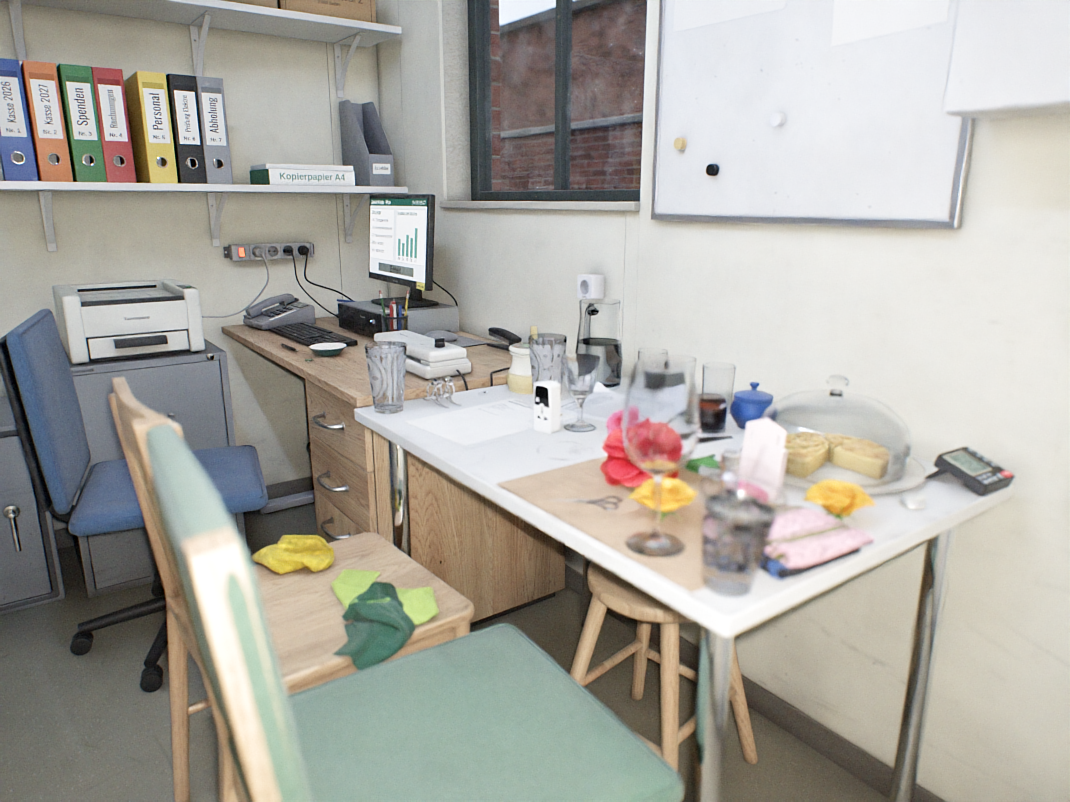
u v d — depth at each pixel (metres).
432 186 2.687
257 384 2.883
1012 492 1.246
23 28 2.253
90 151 2.169
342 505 1.988
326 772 0.926
